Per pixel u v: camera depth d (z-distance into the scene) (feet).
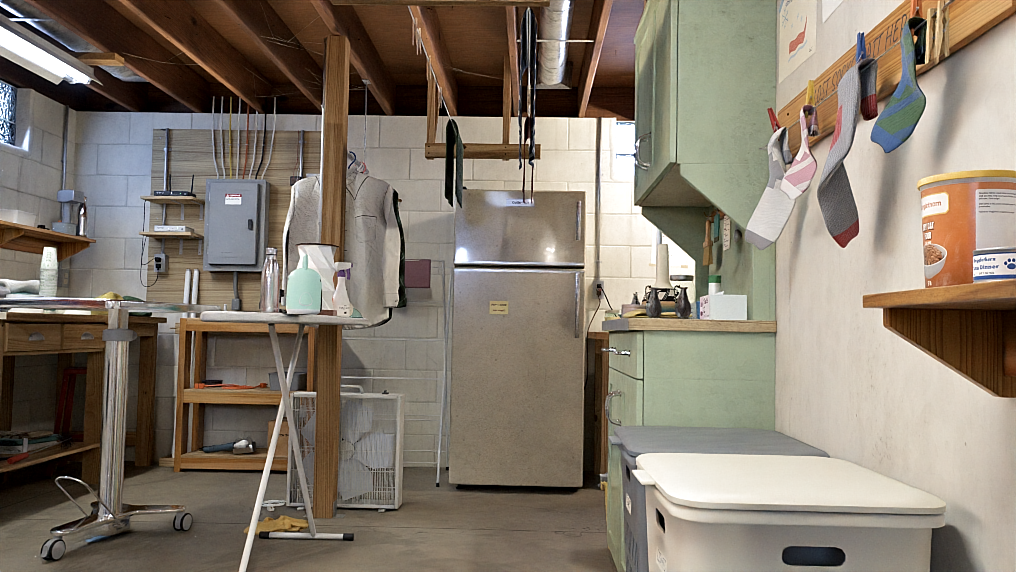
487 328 13.951
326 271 9.757
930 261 3.430
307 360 16.437
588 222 16.414
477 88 17.018
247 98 15.699
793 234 6.707
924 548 3.955
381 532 11.037
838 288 5.710
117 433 10.418
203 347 16.259
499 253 14.011
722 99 7.262
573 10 12.958
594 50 12.593
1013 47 3.697
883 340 4.975
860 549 3.939
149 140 16.763
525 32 8.216
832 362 5.800
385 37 14.317
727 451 5.443
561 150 16.517
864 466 5.226
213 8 13.182
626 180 16.430
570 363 13.879
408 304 16.437
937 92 4.373
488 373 13.912
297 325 15.362
